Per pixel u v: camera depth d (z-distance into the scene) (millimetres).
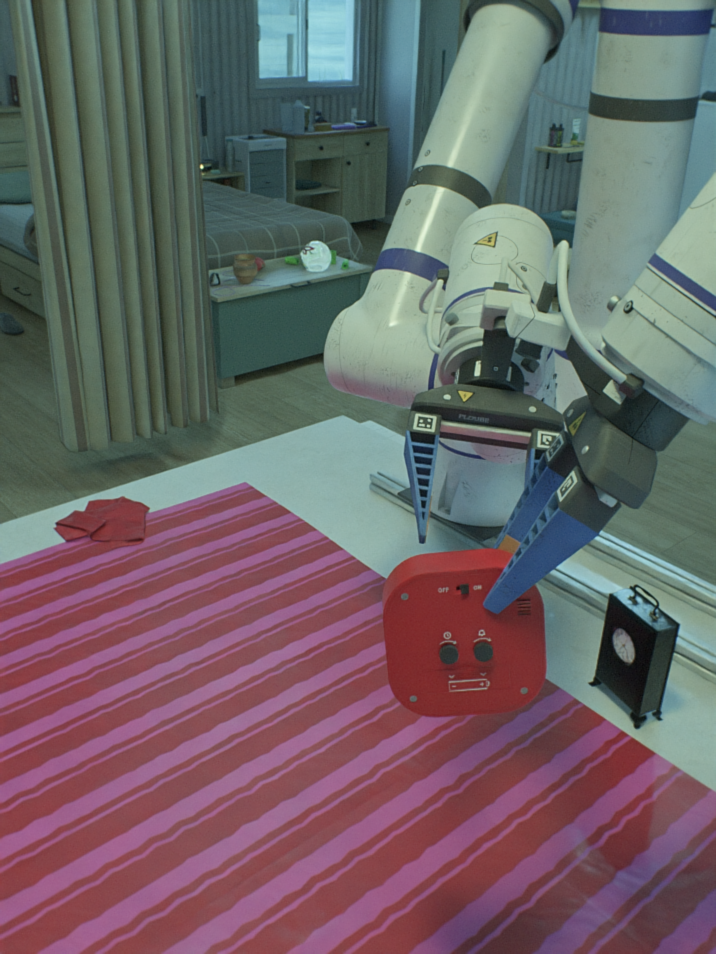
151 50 2939
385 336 979
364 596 1326
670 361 529
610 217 1167
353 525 1507
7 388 4274
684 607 1324
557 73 4993
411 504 1549
